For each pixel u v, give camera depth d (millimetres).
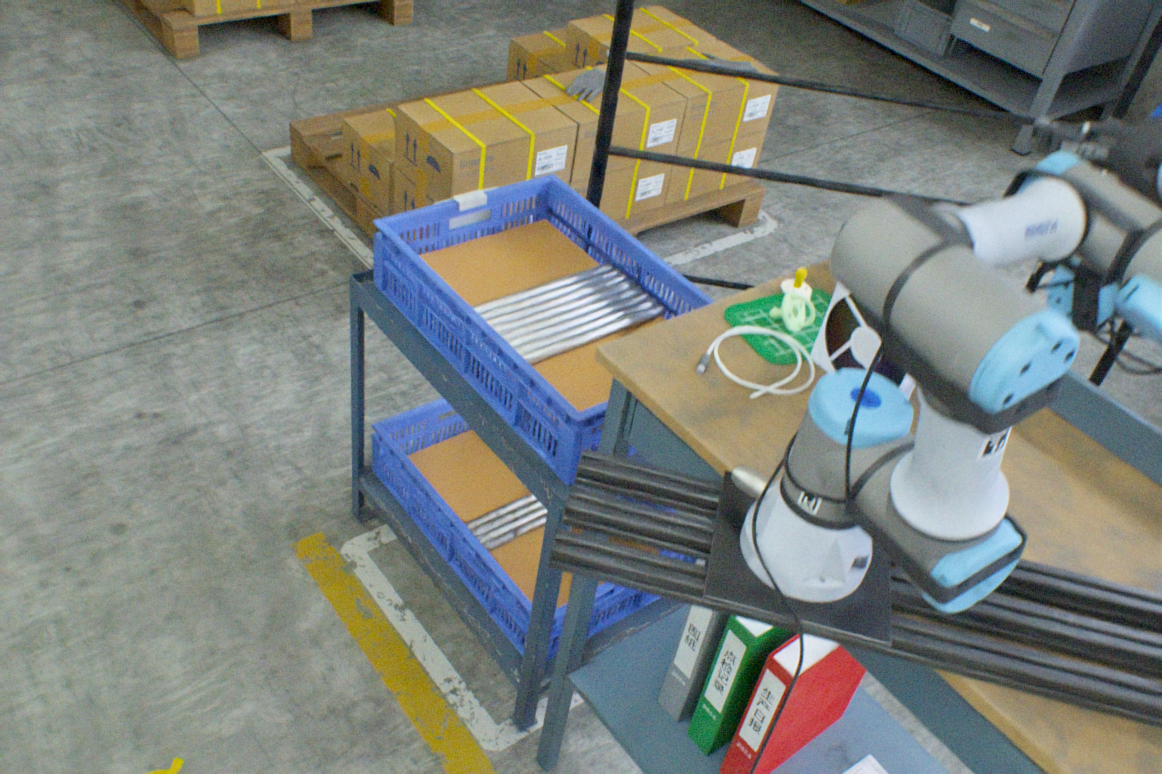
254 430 2529
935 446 778
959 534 823
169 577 2181
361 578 2244
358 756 1942
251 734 1946
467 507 2209
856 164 3992
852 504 909
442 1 4633
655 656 1814
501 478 2284
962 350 689
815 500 971
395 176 2935
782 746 1623
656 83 3125
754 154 3439
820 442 938
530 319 1835
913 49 4512
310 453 2497
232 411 2567
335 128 3408
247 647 2082
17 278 2834
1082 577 1107
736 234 3497
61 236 2999
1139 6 4212
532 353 1762
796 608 1017
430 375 1824
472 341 1753
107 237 3024
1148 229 803
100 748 1888
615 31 1968
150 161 3353
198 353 2707
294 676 2048
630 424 1391
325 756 1934
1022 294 690
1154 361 3264
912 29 4537
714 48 3380
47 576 2144
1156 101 4533
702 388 1306
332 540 2311
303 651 2092
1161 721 1006
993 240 785
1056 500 1238
